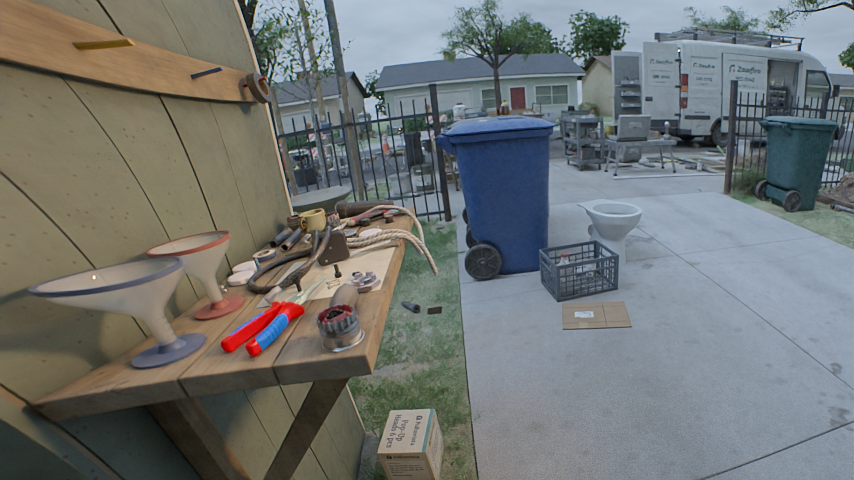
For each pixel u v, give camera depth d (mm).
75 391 387
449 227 3882
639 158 6922
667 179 5503
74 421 406
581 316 2174
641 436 1384
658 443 1346
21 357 379
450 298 2488
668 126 5755
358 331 464
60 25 453
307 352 445
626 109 10067
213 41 716
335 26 5048
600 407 1540
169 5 627
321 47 2637
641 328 2044
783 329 1930
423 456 1152
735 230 3393
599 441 1379
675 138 11263
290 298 585
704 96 8449
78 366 414
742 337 1899
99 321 438
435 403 1558
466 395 1648
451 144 2324
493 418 1514
